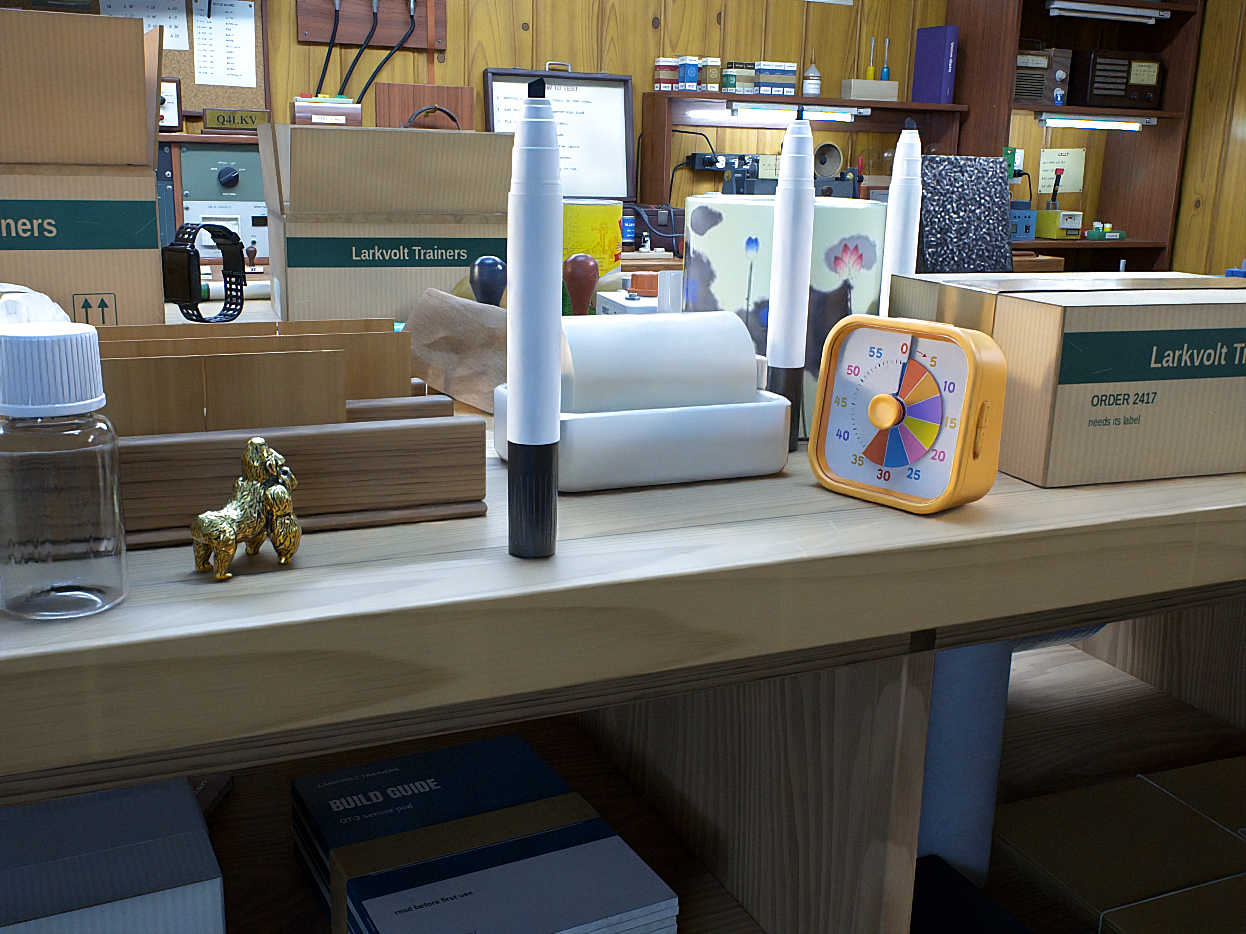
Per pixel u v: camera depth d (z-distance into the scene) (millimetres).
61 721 377
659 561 467
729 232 653
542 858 687
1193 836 1118
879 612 498
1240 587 660
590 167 3668
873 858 611
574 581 442
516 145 432
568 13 3589
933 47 3976
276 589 426
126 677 382
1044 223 4184
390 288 1034
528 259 437
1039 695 1458
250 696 399
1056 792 1235
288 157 1132
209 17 3194
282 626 398
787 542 494
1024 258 3594
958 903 965
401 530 495
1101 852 1088
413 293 1042
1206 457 615
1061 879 1045
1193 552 565
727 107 3681
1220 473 622
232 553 431
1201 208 4190
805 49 3930
